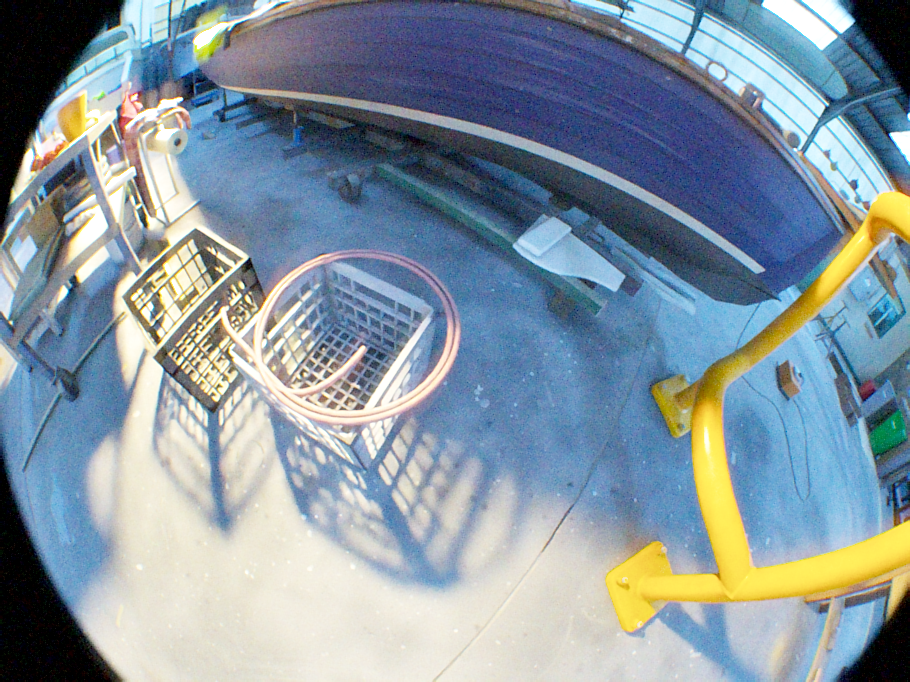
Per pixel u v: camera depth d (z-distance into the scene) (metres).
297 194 1.215
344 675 0.343
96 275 0.609
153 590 0.243
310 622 0.410
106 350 0.515
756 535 0.752
